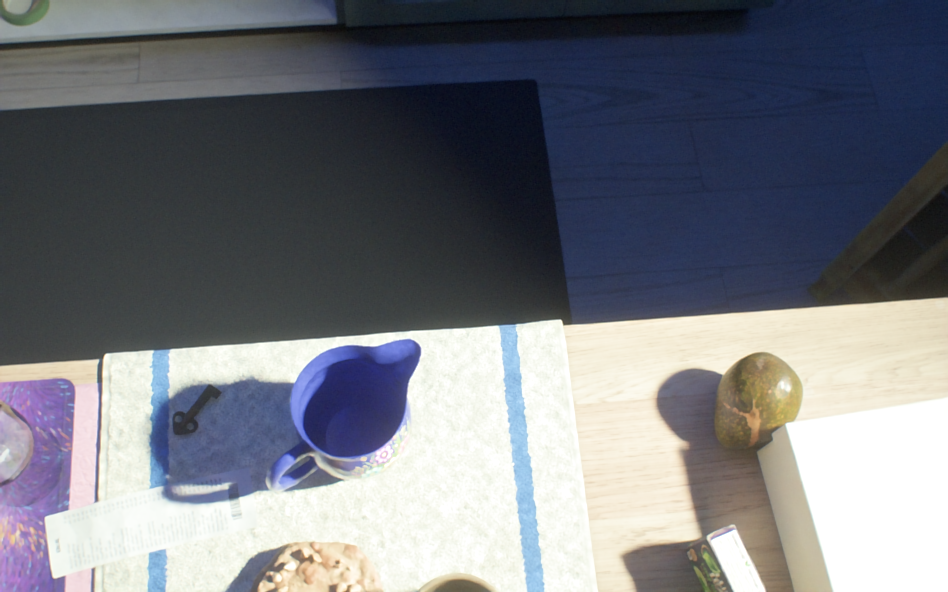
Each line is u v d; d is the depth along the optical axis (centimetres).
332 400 87.2
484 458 87.3
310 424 85.4
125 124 204.2
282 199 198.8
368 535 84.3
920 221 186.6
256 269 192.7
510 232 198.1
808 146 210.3
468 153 204.8
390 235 196.7
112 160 200.8
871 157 209.9
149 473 85.6
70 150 201.3
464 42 217.0
